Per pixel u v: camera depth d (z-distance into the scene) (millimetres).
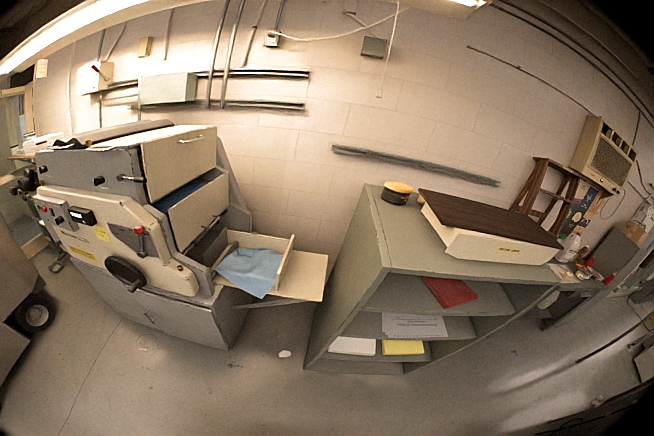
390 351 946
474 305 607
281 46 779
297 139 1100
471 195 1149
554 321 1266
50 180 571
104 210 552
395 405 910
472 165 1038
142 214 568
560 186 943
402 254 507
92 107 1013
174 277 704
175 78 802
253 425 746
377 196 818
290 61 832
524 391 799
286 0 580
